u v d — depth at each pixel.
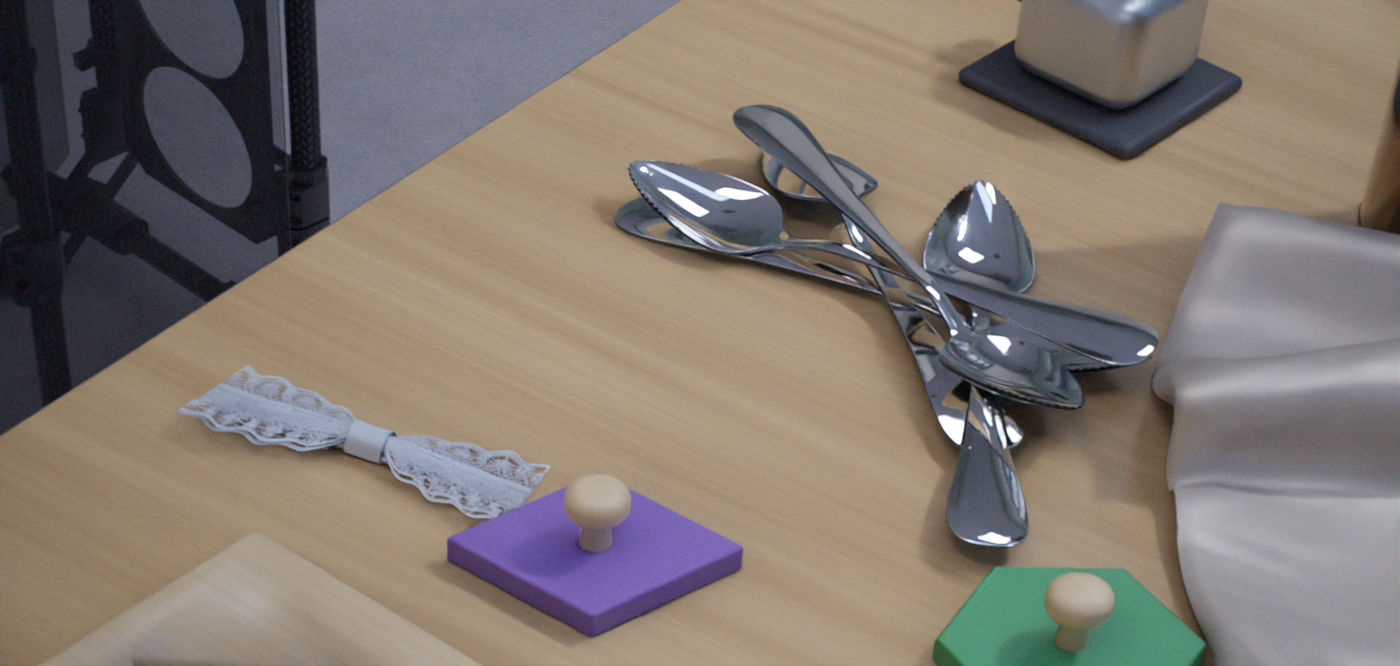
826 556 0.786
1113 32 0.919
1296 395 0.795
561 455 0.812
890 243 0.865
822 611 0.770
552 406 0.828
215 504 0.791
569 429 0.821
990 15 0.993
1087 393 0.843
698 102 0.946
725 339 0.855
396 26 2.302
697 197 0.895
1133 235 0.902
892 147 0.932
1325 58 0.983
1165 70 0.940
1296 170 0.933
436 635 0.757
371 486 0.799
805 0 0.995
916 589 0.778
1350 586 0.781
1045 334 0.840
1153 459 0.823
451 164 0.914
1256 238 0.862
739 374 0.843
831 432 0.825
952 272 0.880
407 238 0.884
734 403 0.833
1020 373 0.835
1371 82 0.973
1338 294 0.857
